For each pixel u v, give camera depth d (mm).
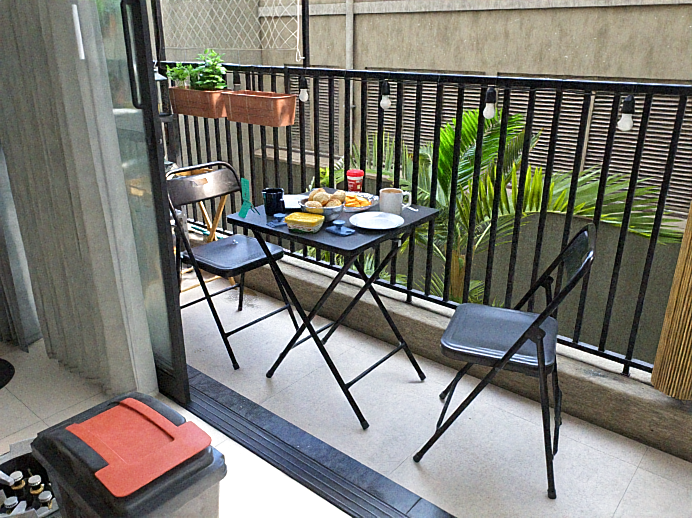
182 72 3039
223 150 8152
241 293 2931
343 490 1795
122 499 1132
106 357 2180
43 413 2167
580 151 1994
